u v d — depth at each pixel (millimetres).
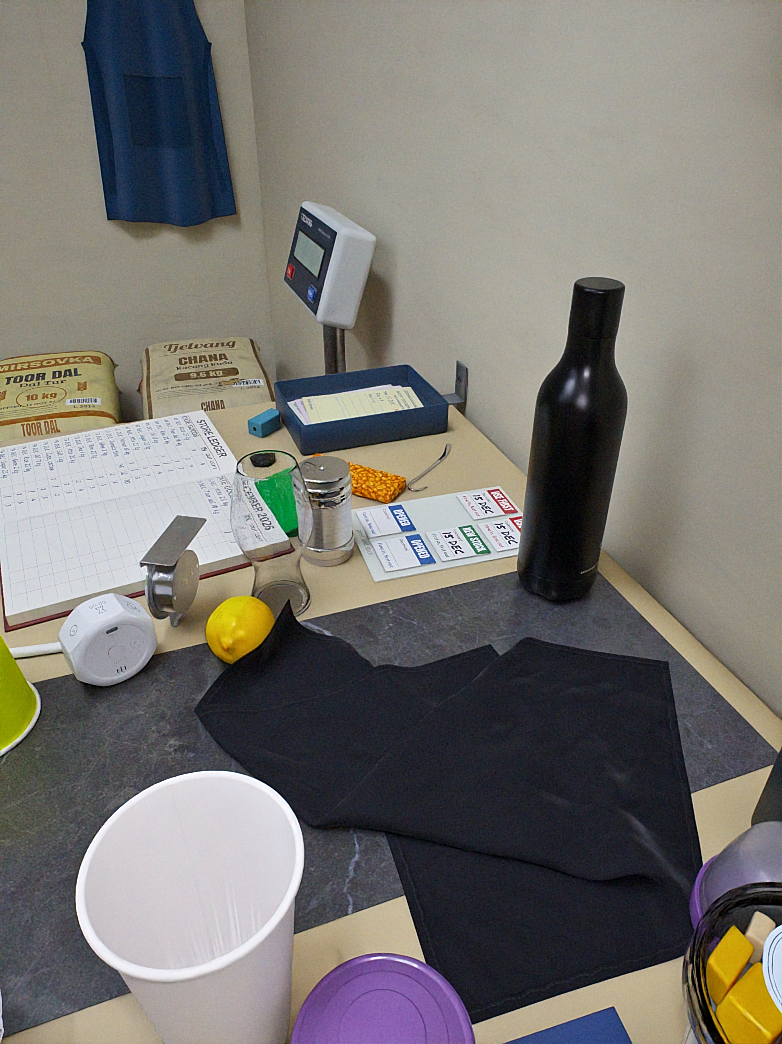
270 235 2007
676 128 565
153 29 1736
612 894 435
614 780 491
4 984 394
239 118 1917
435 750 507
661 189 592
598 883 441
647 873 425
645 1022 380
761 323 524
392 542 730
